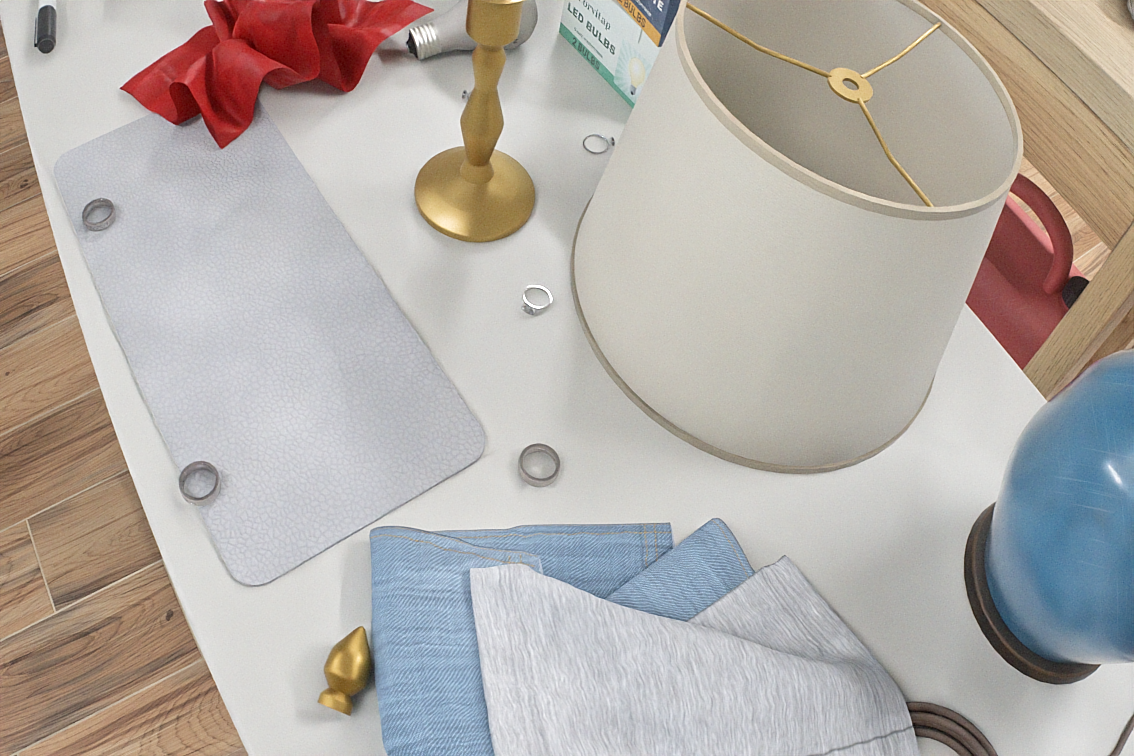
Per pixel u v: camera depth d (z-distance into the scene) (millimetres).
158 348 547
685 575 506
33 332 1377
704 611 500
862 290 477
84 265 573
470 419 558
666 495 555
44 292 1421
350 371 562
